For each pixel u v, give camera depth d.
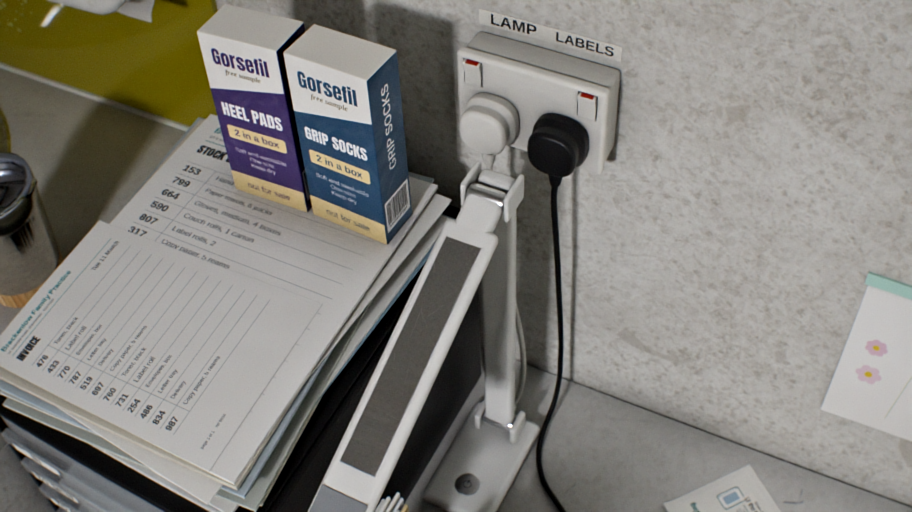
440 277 0.681
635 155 0.753
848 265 0.723
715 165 0.722
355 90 0.651
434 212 0.783
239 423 0.652
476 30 0.742
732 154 0.708
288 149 0.732
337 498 0.635
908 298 0.712
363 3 0.777
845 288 0.740
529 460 0.933
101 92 1.030
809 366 0.817
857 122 0.637
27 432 0.763
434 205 0.788
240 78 0.700
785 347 0.816
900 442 0.825
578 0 0.680
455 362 0.910
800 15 0.605
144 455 0.646
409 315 0.674
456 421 0.965
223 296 0.724
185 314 0.714
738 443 0.936
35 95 1.051
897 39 0.581
